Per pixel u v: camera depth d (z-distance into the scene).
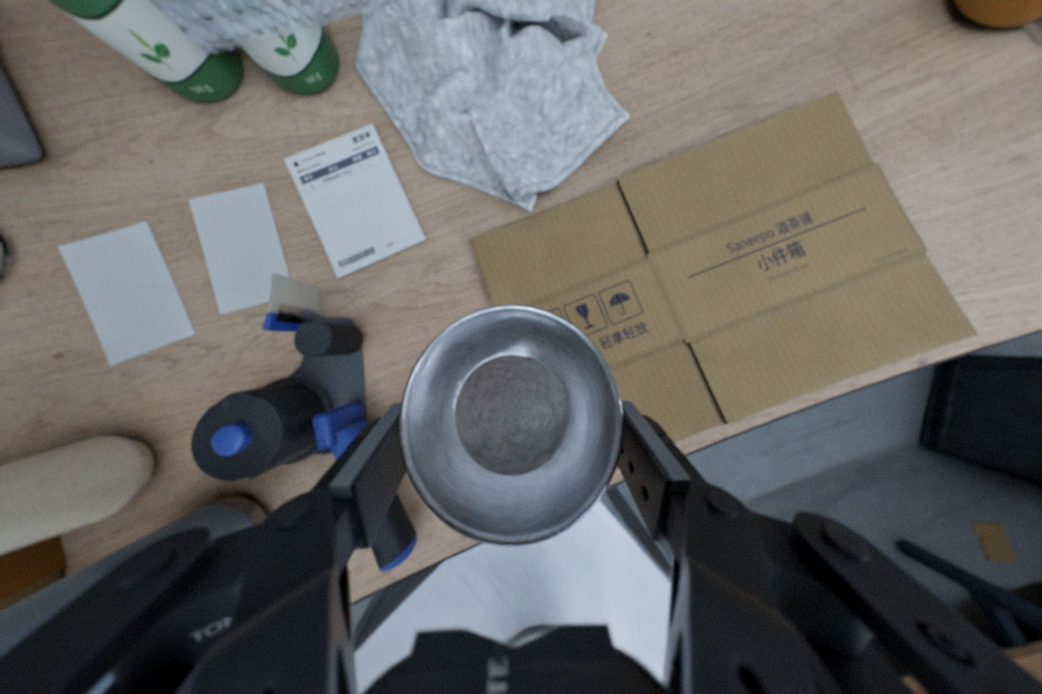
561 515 0.082
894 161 0.297
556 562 0.344
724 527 0.055
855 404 1.118
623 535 0.348
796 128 0.290
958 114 0.301
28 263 0.277
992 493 1.097
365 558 0.257
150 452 0.261
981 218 0.292
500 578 0.342
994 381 1.023
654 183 0.284
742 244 0.279
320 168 0.289
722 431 0.271
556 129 0.289
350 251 0.282
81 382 0.268
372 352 0.273
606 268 0.275
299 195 0.287
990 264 0.288
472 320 0.104
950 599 1.064
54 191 0.283
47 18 0.298
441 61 0.261
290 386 0.252
